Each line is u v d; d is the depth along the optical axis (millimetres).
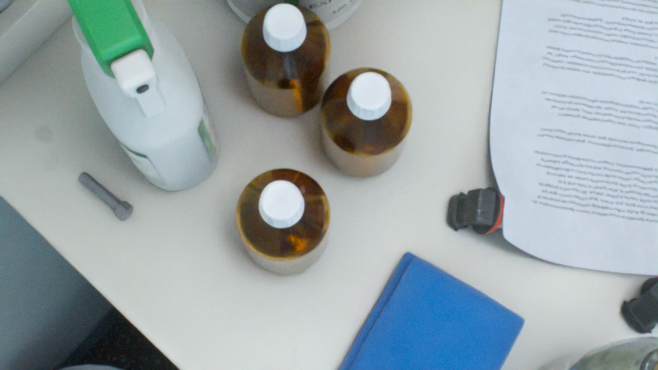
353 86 579
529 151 684
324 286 664
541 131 688
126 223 673
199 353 653
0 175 680
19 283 1081
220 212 675
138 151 576
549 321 659
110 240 670
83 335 1478
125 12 434
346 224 674
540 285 665
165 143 567
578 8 711
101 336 1544
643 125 691
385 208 676
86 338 1486
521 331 658
